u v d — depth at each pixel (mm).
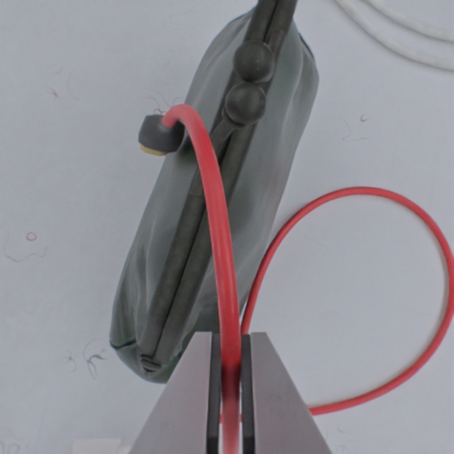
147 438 106
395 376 297
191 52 314
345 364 295
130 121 303
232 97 156
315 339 295
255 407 114
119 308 250
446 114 327
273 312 295
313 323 296
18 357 276
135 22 313
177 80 310
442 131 324
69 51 306
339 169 313
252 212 208
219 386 122
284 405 115
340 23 329
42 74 302
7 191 289
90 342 281
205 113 203
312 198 308
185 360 128
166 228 193
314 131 315
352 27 329
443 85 330
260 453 103
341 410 287
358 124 319
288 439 107
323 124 316
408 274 307
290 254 301
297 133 258
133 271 232
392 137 320
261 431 108
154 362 213
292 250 302
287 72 207
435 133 324
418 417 294
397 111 323
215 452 110
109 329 283
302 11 327
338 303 300
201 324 241
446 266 311
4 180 290
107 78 306
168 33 315
